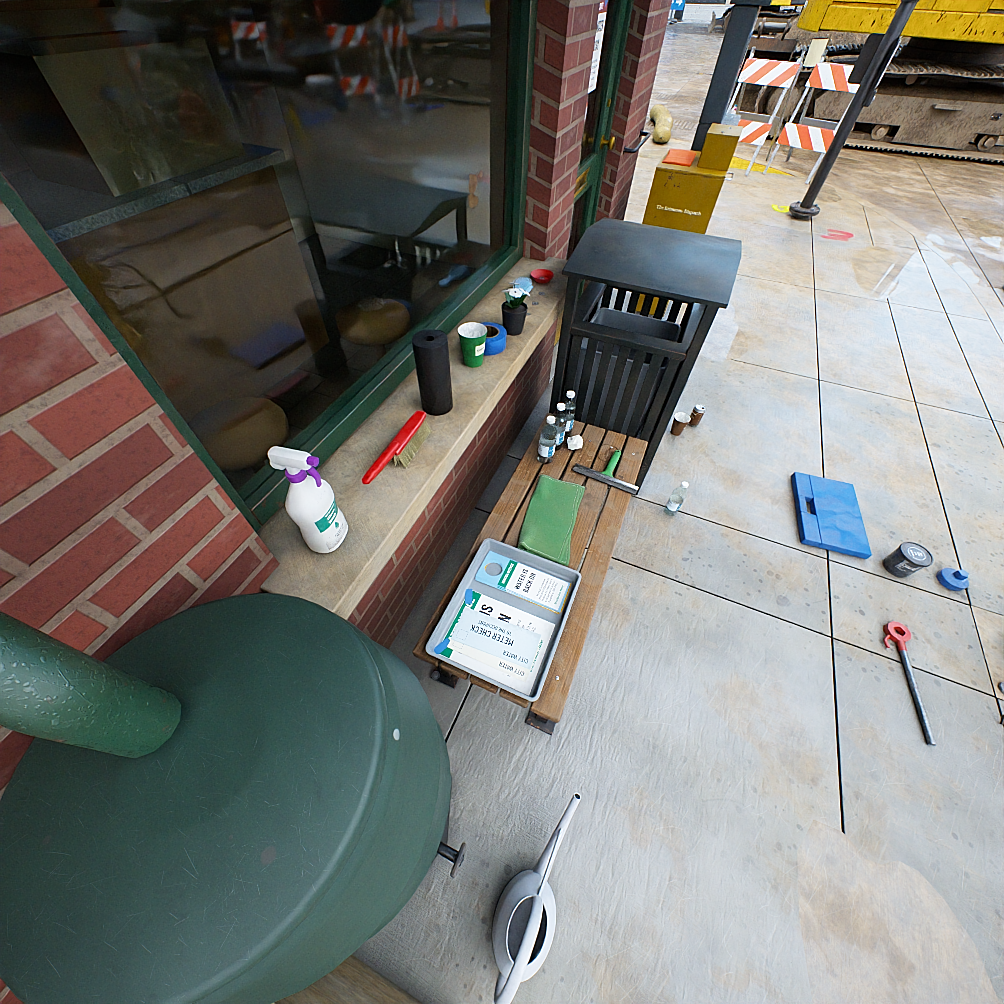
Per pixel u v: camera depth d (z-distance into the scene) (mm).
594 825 1329
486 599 1299
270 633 572
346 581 879
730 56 2542
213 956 392
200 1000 407
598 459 1684
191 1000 380
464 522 2021
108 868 421
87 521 539
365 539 943
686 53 12980
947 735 1510
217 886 416
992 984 1144
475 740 1467
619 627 1727
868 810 1370
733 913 1214
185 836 434
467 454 1749
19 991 379
